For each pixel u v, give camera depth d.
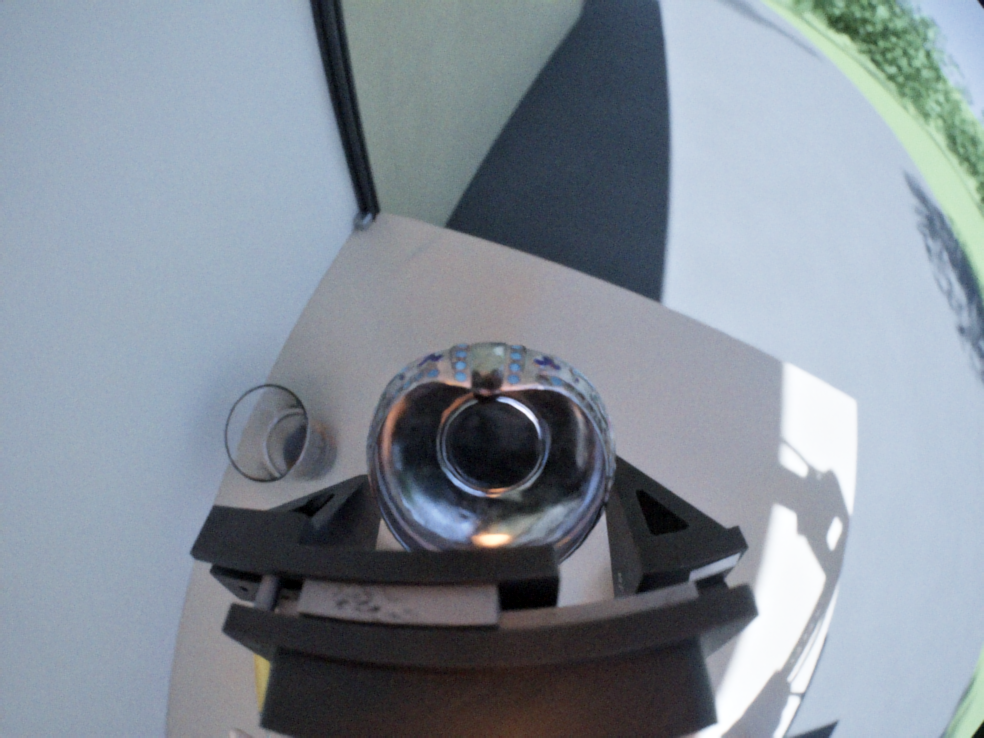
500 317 0.425
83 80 0.071
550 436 0.128
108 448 0.177
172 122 0.151
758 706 0.258
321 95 0.279
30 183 0.070
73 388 0.140
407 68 0.643
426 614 0.059
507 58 1.235
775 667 0.279
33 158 0.065
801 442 0.392
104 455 0.174
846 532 0.345
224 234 0.248
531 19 1.274
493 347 0.105
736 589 0.051
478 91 1.113
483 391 0.096
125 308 0.174
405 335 0.411
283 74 0.220
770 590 0.322
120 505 0.192
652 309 0.444
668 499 0.099
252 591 0.075
